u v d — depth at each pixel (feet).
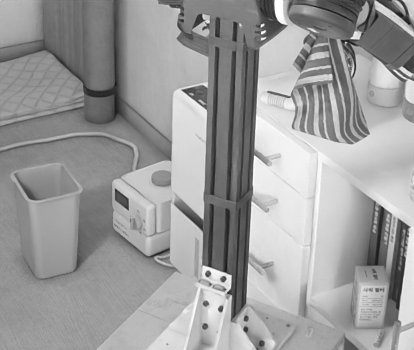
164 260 9.707
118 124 12.118
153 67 11.417
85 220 10.293
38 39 13.770
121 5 11.844
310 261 6.930
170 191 9.749
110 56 11.864
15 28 13.547
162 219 9.635
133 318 6.505
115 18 12.045
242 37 5.413
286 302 7.155
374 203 6.918
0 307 9.023
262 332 6.235
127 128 12.033
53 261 9.363
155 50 11.302
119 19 11.955
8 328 8.768
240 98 5.543
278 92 7.364
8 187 10.824
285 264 7.079
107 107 12.070
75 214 9.259
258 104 7.192
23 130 11.947
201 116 8.450
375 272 6.662
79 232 10.101
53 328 8.783
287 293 7.123
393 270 6.903
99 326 8.820
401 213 5.993
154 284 9.370
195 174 8.698
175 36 10.846
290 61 9.081
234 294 6.054
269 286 7.318
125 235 9.930
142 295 9.221
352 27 5.084
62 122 12.139
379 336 6.585
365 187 6.253
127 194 9.733
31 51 13.745
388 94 7.124
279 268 7.157
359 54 8.219
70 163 11.293
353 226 6.973
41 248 9.252
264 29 5.263
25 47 13.681
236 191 5.757
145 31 11.431
